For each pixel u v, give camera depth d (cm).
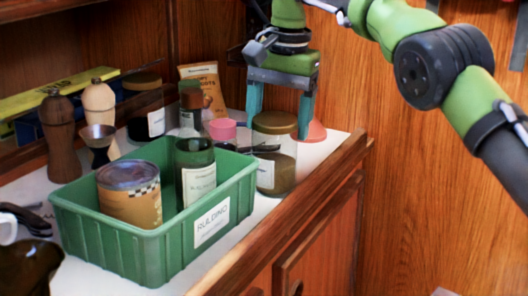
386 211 116.1
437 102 54.5
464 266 112.3
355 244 115.8
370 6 62.5
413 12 58.3
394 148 110.5
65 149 91.1
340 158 95.7
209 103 117.4
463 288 114.1
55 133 89.1
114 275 71.4
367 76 108.0
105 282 70.2
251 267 72.7
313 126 109.2
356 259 117.7
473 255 110.6
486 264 110.0
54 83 117.6
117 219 70.1
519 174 48.8
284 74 83.6
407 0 99.8
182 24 123.3
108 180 70.4
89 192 77.9
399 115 107.8
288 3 79.7
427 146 107.3
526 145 49.3
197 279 71.0
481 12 95.0
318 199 90.0
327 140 110.3
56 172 91.5
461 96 52.8
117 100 115.3
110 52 135.5
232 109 124.4
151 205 71.0
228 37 119.1
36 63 128.6
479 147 51.9
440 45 53.6
